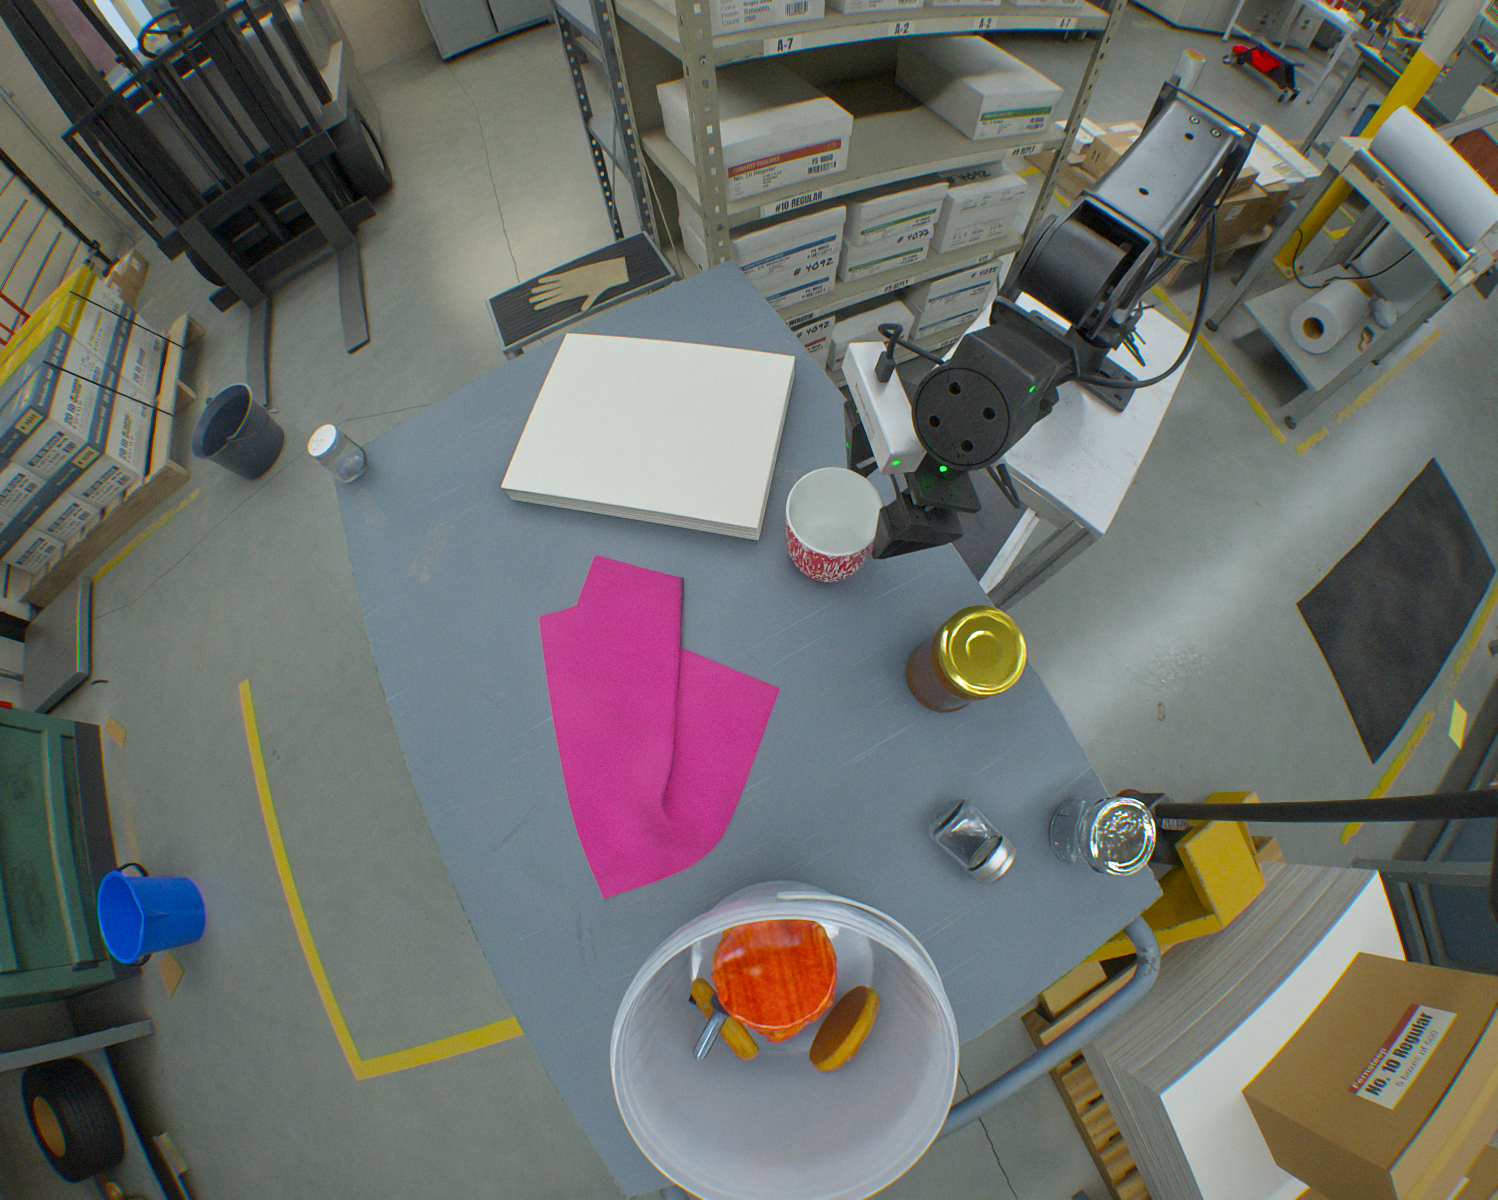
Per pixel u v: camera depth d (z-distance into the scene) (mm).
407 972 1155
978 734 506
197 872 1222
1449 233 724
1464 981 401
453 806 502
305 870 1236
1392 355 1695
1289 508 1461
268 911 1194
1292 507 1461
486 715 530
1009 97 870
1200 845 801
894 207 1054
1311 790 1182
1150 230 260
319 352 1828
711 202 839
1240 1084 611
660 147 969
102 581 1570
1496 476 1478
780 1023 303
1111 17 686
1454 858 847
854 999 401
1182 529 1451
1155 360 715
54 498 1317
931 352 1668
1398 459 1513
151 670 1438
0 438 1001
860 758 505
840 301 1217
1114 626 1372
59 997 928
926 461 389
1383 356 1609
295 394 1767
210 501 1641
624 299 1155
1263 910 884
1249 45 3009
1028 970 433
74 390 1240
